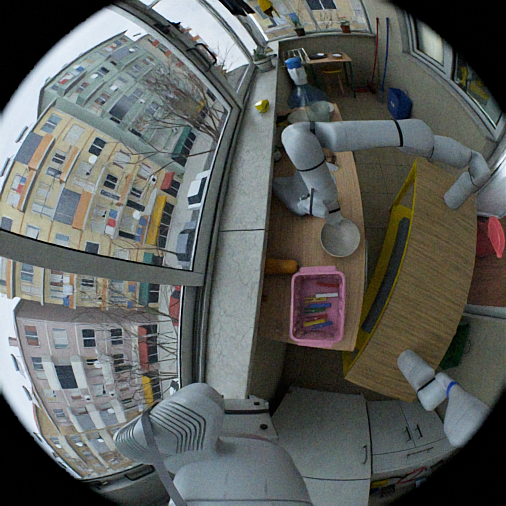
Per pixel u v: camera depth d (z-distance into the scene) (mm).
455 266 344
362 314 937
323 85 1561
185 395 55
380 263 941
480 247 460
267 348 835
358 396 799
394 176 1062
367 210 1163
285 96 1185
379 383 415
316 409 748
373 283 943
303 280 551
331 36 633
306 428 573
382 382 410
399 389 355
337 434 469
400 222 875
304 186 611
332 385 1005
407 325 428
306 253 567
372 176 1167
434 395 124
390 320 471
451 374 339
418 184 473
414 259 463
